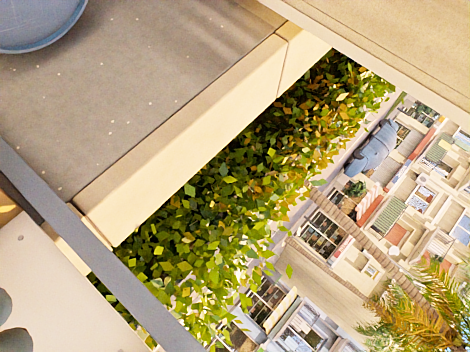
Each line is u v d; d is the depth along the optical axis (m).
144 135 0.921
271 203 1.481
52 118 0.937
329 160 1.743
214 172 1.525
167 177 1.014
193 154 1.052
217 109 0.988
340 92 1.782
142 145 0.899
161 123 0.941
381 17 0.796
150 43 1.065
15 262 0.739
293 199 1.490
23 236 0.764
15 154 0.802
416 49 0.789
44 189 0.766
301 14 0.937
